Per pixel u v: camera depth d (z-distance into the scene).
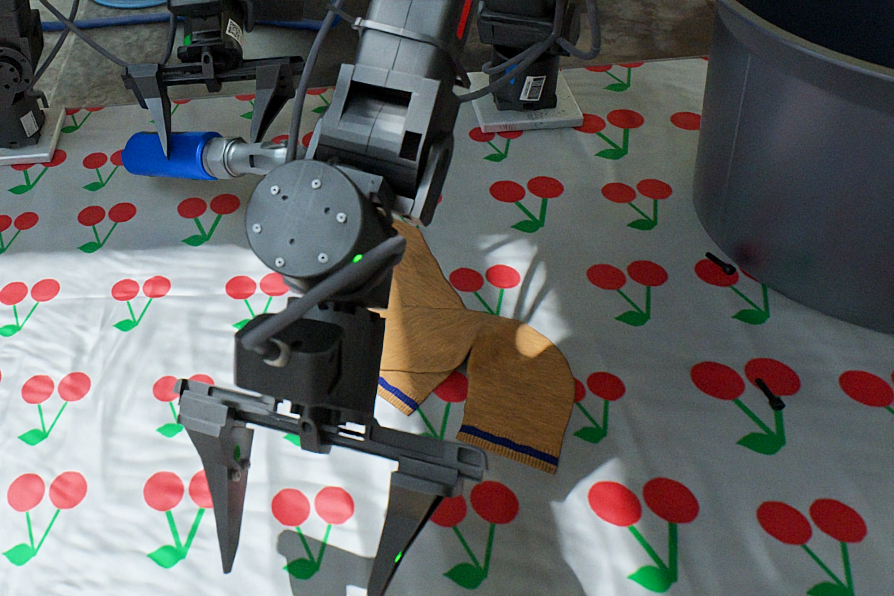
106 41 2.852
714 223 0.647
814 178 0.537
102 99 2.569
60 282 0.766
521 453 0.551
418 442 0.432
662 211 0.692
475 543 0.515
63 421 0.645
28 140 0.925
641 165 0.738
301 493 0.562
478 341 0.597
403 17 0.478
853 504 0.490
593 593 0.480
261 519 0.553
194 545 0.548
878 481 0.497
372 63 0.483
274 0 0.779
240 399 0.482
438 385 0.606
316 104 0.904
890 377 0.545
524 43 0.747
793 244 0.576
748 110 0.565
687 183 0.711
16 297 0.762
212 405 0.464
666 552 0.490
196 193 0.827
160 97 0.753
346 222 0.402
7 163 0.925
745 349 0.581
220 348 0.671
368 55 0.485
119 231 0.805
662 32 2.279
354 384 0.438
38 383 0.679
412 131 0.458
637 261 0.658
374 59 0.483
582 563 0.494
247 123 0.902
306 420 0.435
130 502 0.581
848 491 0.496
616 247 0.672
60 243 0.808
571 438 0.555
